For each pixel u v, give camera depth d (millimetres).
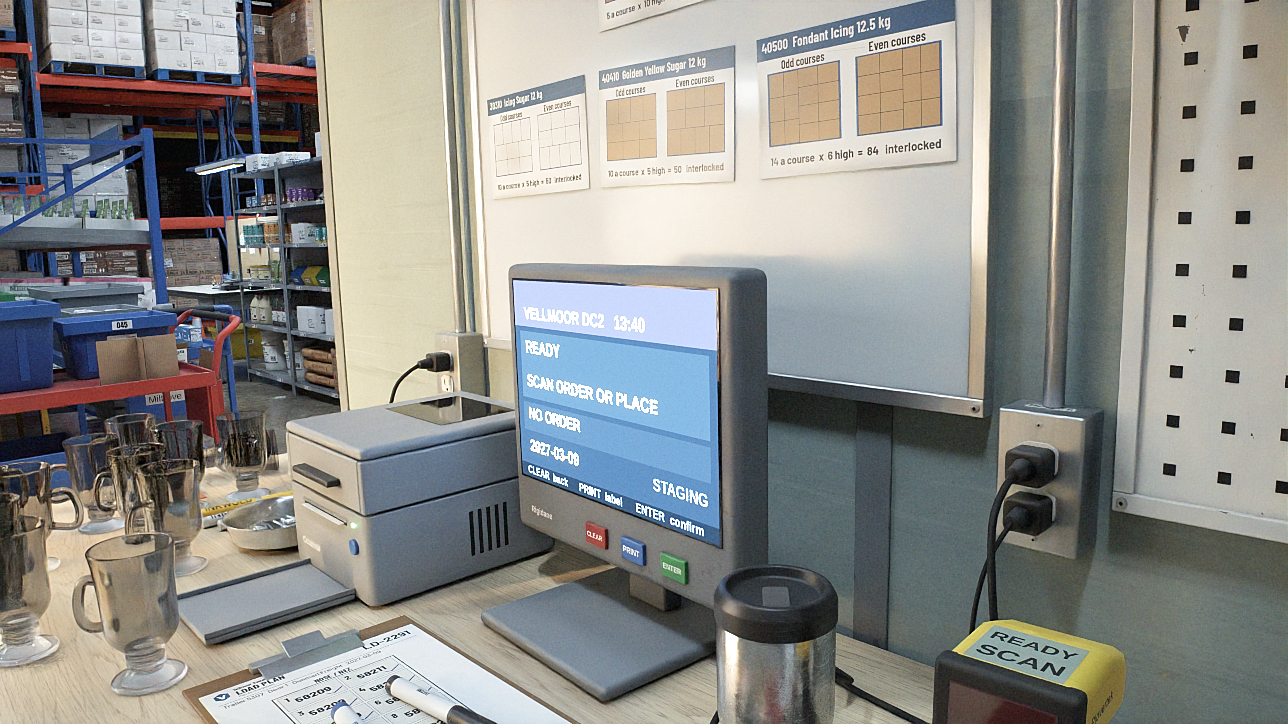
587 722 721
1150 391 647
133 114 12197
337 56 1576
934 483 808
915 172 766
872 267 810
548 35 1108
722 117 916
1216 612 643
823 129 828
